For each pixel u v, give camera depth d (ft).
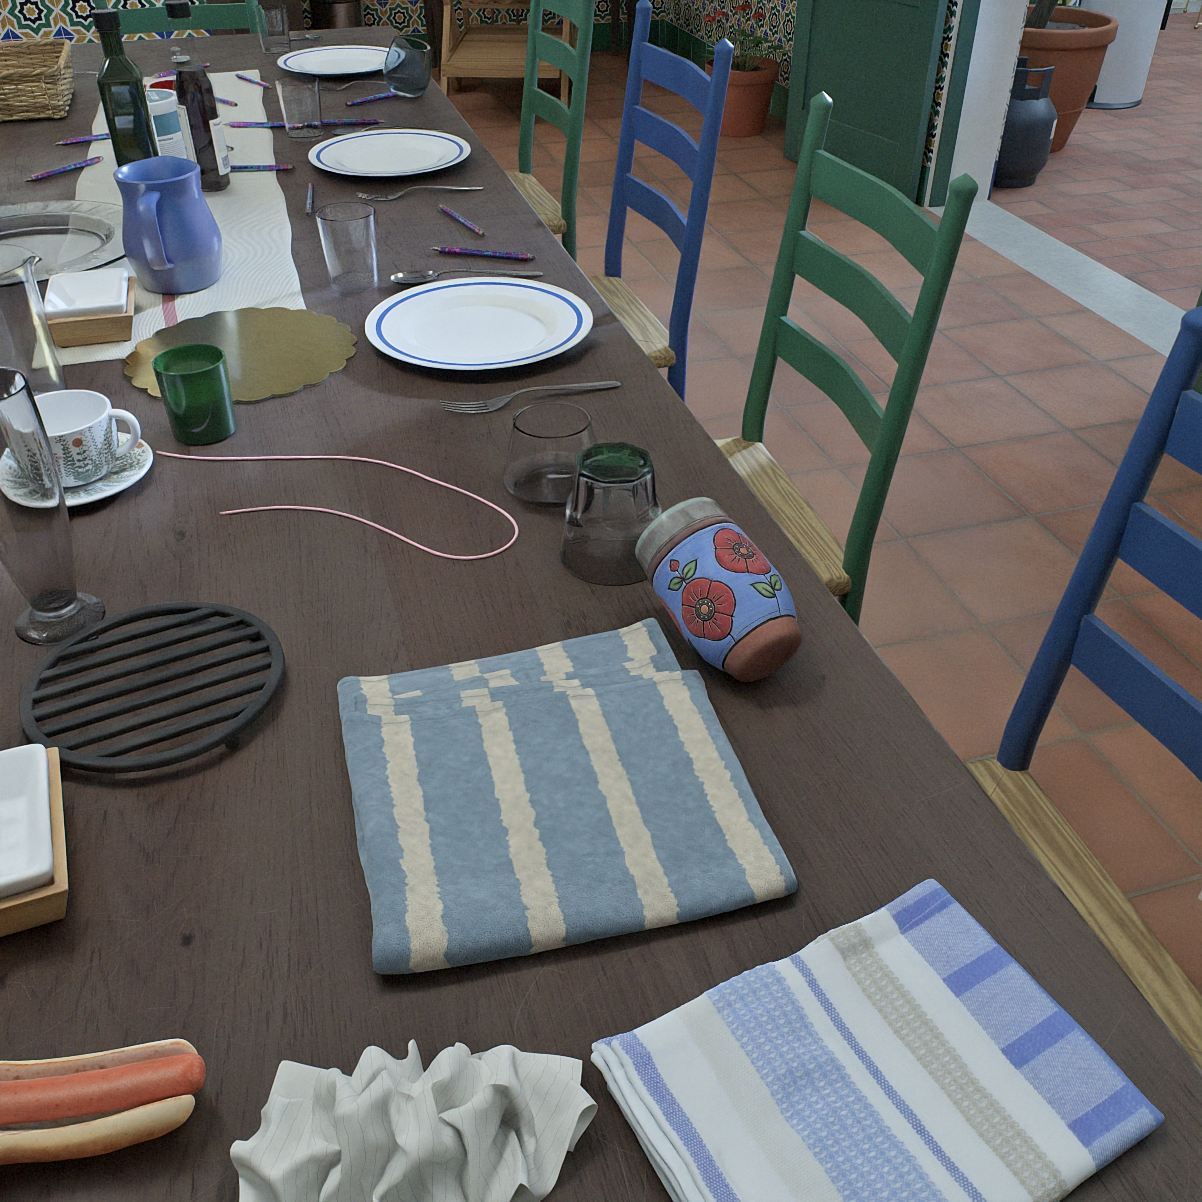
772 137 15.450
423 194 5.714
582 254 11.925
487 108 16.692
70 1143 1.757
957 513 7.912
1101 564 3.399
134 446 3.438
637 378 4.058
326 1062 1.955
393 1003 2.047
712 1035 1.930
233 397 3.915
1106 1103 1.843
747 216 12.876
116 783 2.480
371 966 2.109
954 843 2.343
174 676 2.688
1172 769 5.939
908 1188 1.732
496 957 2.091
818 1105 1.849
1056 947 2.140
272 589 3.048
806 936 2.161
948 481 8.255
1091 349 10.046
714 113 5.845
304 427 3.770
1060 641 3.570
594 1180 1.794
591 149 15.003
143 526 3.294
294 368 4.097
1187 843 5.540
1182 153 14.829
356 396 3.948
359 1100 1.718
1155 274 11.460
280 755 2.549
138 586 3.060
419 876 2.173
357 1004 2.045
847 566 4.781
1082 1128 1.811
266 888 2.253
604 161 14.573
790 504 5.235
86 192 5.736
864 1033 1.956
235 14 9.608
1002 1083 1.879
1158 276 11.417
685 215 12.905
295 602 3.002
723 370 9.718
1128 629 6.876
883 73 12.773
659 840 2.289
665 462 3.584
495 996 2.058
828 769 2.512
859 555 4.725
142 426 3.777
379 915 2.094
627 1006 2.041
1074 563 7.429
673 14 19.330
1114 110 16.563
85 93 7.370
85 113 6.972
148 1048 1.864
